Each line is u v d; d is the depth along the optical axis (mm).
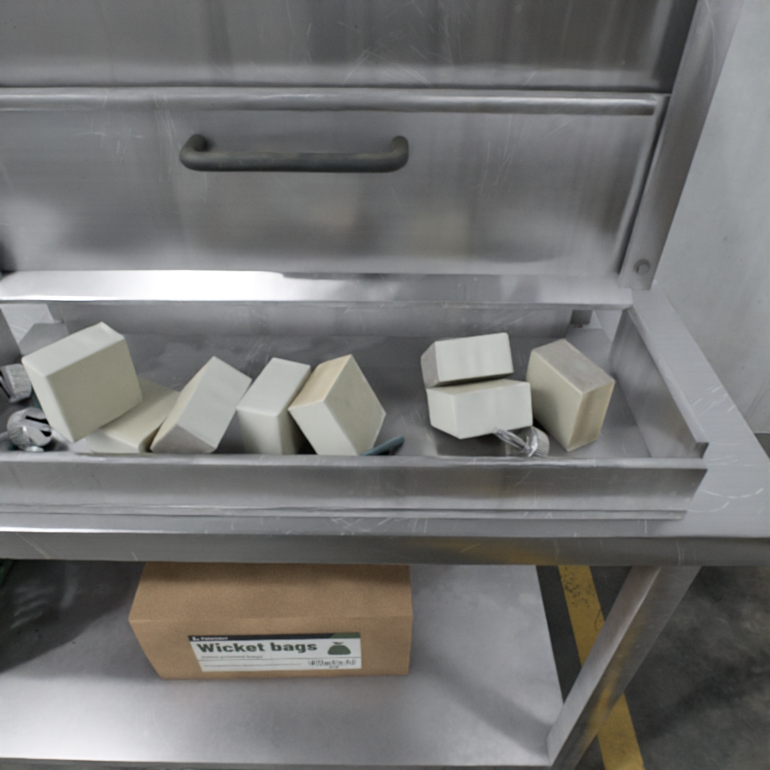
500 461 426
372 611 898
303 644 938
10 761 931
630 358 538
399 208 514
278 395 453
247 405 443
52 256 545
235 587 925
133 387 478
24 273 553
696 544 456
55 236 532
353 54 447
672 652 1300
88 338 449
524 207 513
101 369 447
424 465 424
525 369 581
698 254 1160
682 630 1338
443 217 519
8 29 435
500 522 460
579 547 459
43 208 515
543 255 542
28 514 461
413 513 456
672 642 1317
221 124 469
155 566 951
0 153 484
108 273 553
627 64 450
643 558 468
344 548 461
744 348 1306
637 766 1131
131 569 1172
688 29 434
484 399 460
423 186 501
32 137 476
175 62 450
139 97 444
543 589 1414
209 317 605
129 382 473
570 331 629
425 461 426
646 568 595
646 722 1191
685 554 465
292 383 464
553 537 452
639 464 425
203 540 455
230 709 979
